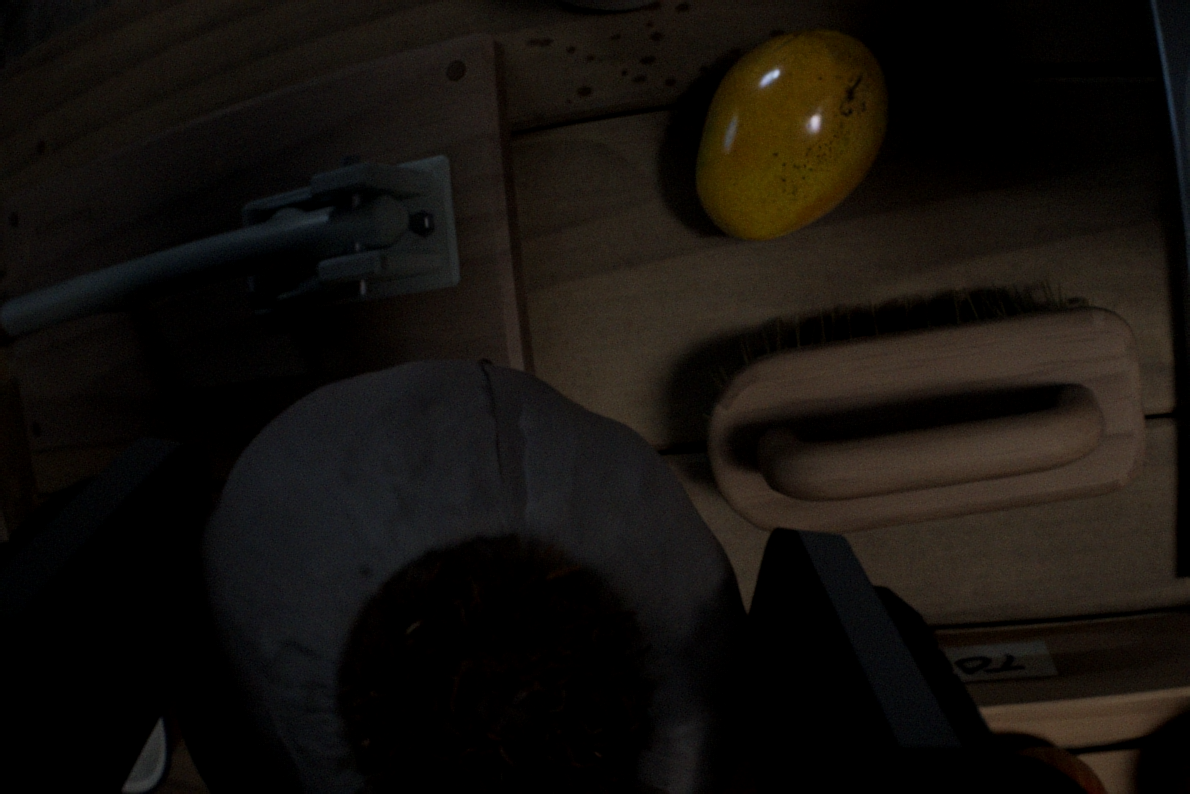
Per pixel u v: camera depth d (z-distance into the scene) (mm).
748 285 343
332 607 64
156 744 419
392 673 63
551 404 81
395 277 314
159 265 305
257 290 331
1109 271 321
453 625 66
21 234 372
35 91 377
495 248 334
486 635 68
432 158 327
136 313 366
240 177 345
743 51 325
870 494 251
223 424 368
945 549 351
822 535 89
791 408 294
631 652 73
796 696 76
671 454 363
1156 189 311
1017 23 307
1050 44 307
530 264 354
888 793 59
